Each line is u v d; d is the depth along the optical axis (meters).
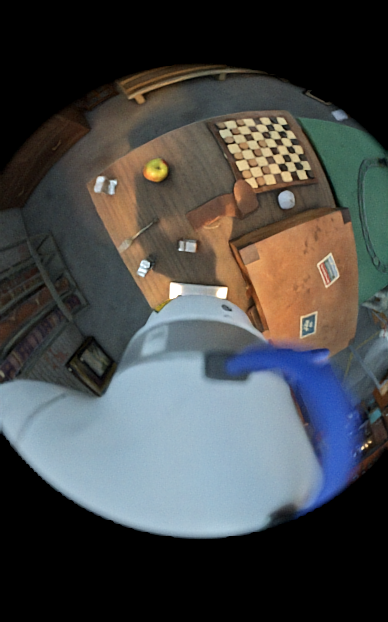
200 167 0.399
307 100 0.416
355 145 0.248
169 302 0.109
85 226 1.140
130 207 0.454
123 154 0.877
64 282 1.265
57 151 0.644
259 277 0.390
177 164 0.394
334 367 1.937
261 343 0.062
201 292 0.570
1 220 0.645
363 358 1.931
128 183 0.415
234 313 0.100
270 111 0.262
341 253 0.348
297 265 0.372
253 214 0.463
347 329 0.465
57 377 1.105
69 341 1.448
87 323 1.588
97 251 1.247
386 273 0.526
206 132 0.336
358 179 0.345
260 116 0.277
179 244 0.428
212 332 0.055
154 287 0.577
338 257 0.354
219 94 0.574
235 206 0.450
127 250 0.518
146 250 0.519
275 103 0.563
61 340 1.345
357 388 2.488
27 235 1.091
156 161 0.339
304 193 0.414
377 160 0.234
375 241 0.463
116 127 0.721
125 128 0.743
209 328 0.057
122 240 0.502
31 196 0.887
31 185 0.761
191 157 0.383
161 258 0.532
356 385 2.391
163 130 0.794
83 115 0.511
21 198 0.773
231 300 0.596
